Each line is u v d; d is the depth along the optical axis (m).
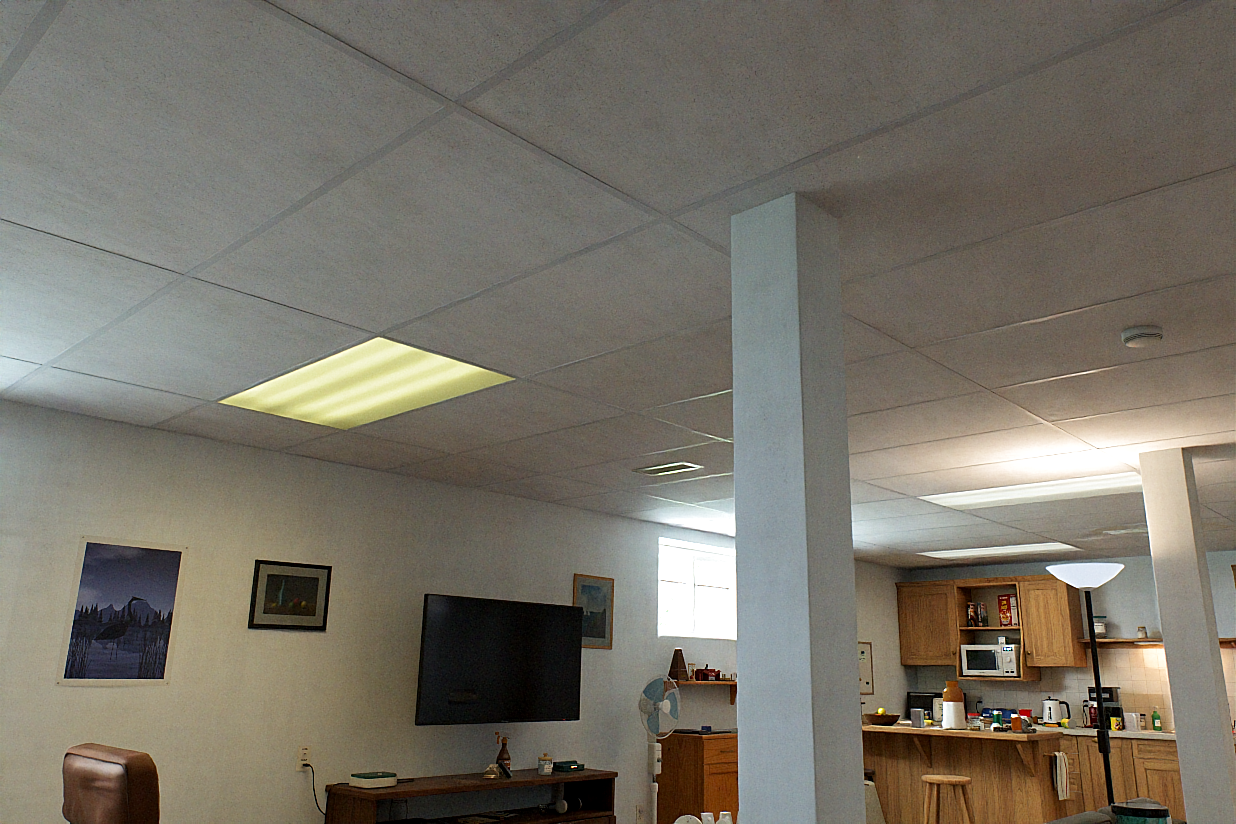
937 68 1.645
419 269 2.515
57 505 3.939
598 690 6.011
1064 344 2.987
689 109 1.779
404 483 5.210
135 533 4.144
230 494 4.485
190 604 4.264
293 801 4.453
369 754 4.779
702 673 6.557
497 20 1.544
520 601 5.206
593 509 6.205
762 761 1.828
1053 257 2.373
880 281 2.537
